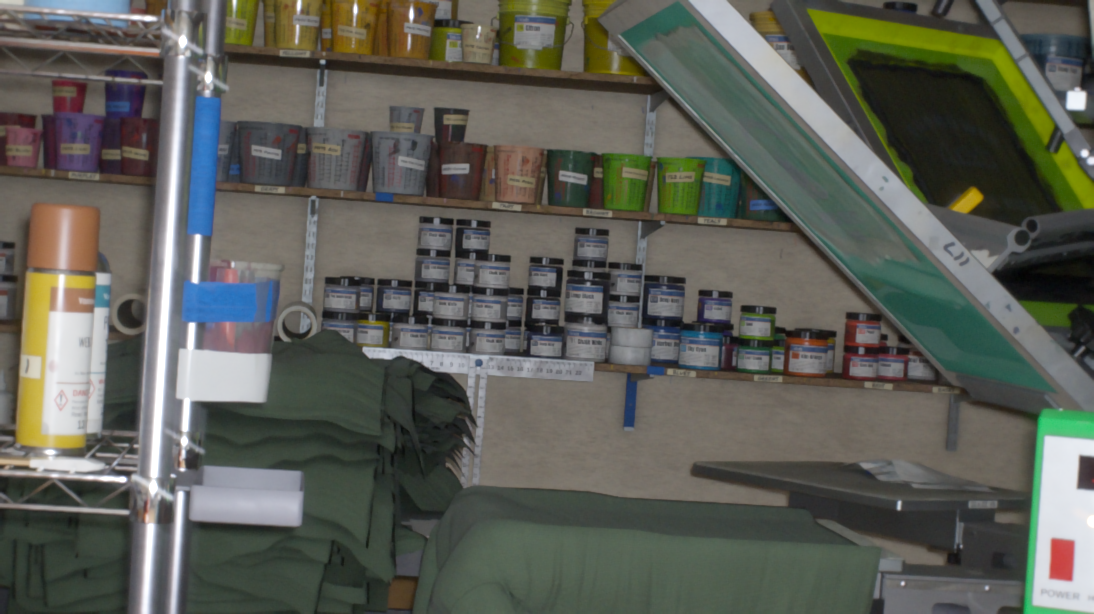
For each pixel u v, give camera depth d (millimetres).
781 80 2836
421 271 6091
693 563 2922
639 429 6279
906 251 2980
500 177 5824
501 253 6225
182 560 2397
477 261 5866
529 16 5843
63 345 2093
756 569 2933
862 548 2943
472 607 2856
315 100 6161
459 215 6210
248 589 3824
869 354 6193
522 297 6147
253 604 3846
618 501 3313
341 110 6169
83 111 6098
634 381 6236
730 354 6043
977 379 3278
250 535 3764
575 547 2891
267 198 6155
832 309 6325
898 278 3162
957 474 6375
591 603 2919
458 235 6108
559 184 5862
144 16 1948
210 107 2384
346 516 3741
